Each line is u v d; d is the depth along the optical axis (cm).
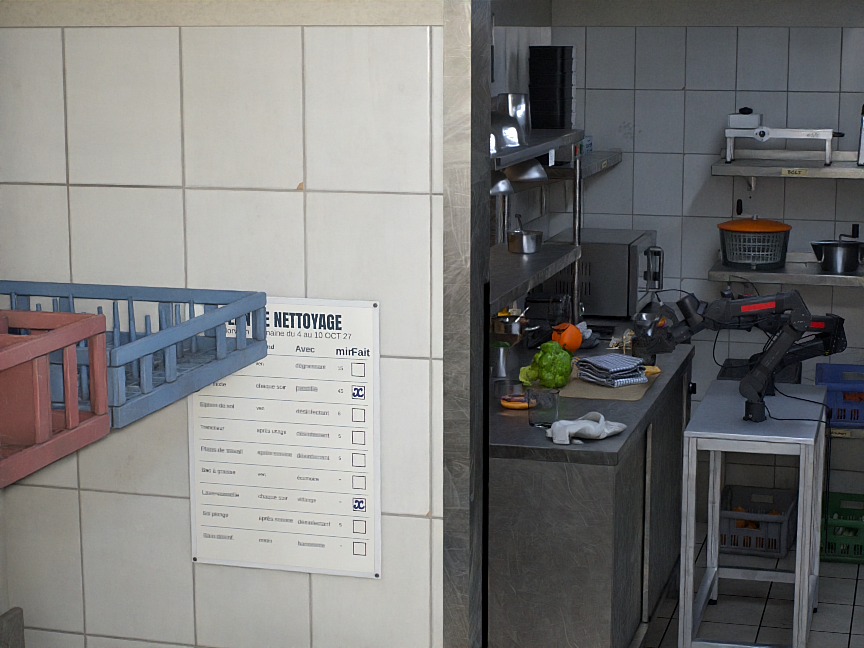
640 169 692.4
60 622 288.7
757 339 691.0
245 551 276.4
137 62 268.2
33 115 274.5
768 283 650.4
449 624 269.4
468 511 265.4
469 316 260.2
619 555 487.5
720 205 686.2
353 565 271.7
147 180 271.0
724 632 576.7
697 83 680.6
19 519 287.5
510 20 623.6
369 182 261.2
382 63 257.5
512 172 573.5
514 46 631.5
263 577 277.0
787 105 672.6
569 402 510.3
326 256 265.0
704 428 522.2
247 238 268.0
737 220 664.9
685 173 687.8
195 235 270.3
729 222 663.2
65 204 275.6
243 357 252.5
